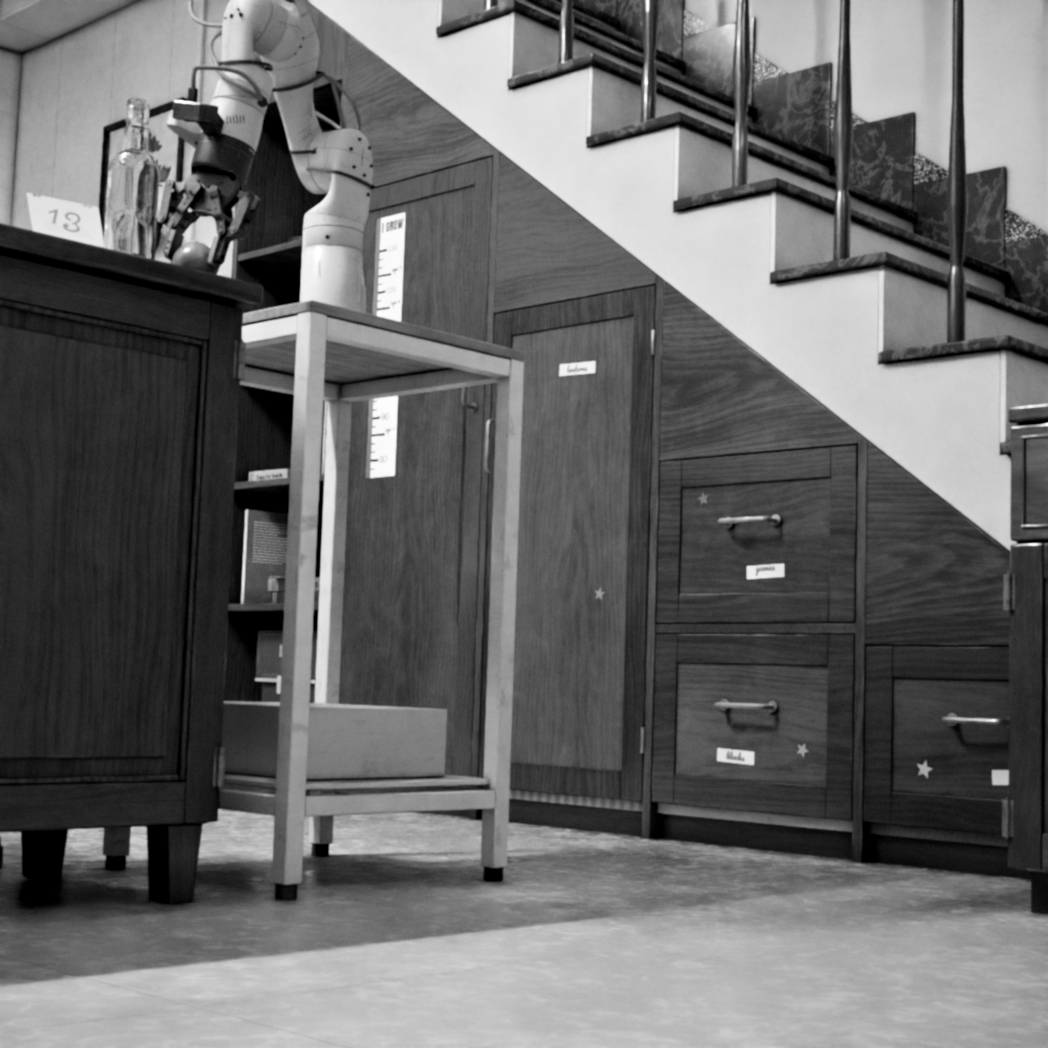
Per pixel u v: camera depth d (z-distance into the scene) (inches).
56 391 79.42
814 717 120.23
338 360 103.51
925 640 114.47
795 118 169.62
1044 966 73.38
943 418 115.09
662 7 183.37
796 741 121.09
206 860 104.52
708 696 126.90
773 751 122.38
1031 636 91.34
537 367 142.50
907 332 121.47
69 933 73.71
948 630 113.34
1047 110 150.91
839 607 119.45
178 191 87.82
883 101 163.06
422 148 155.08
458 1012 59.01
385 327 93.70
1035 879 91.97
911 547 115.89
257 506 174.25
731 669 125.66
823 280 122.98
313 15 168.42
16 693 77.26
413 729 97.43
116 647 81.16
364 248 159.76
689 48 180.16
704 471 128.94
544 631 139.13
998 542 111.65
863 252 135.18
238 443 172.86
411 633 150.27
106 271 80.84
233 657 171.25
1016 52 153.59
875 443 118.65
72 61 269.68
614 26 187.61
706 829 127.15
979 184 154.50
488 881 98.43
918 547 115.51
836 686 119.02
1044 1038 57.68
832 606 119.86
